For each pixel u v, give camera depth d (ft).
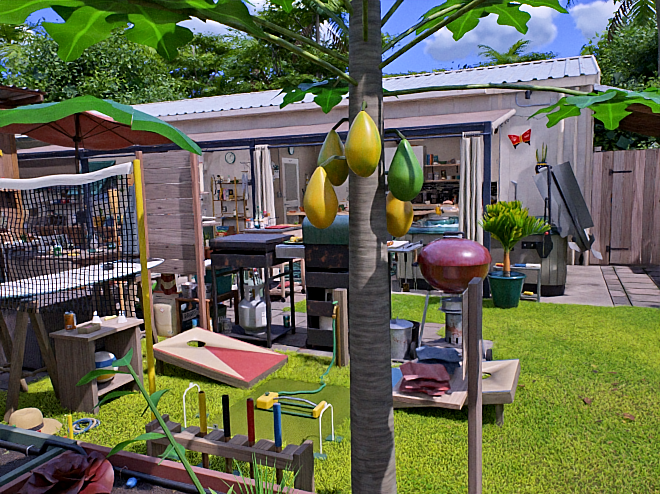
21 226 26.258
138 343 12.391
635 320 17.596
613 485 8.306
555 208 20.621
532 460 9.081
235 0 2.516
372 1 4.178
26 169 30.959
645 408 10.983
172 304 16.878
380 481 4.573
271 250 15.564
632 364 13.528
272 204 24.746
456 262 13.190
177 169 15.902
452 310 14.074
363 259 4.357
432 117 29.217
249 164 36.136
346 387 12.507
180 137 9.419
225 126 36.564
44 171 30.408
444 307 14.167
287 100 6.745
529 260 21.396
